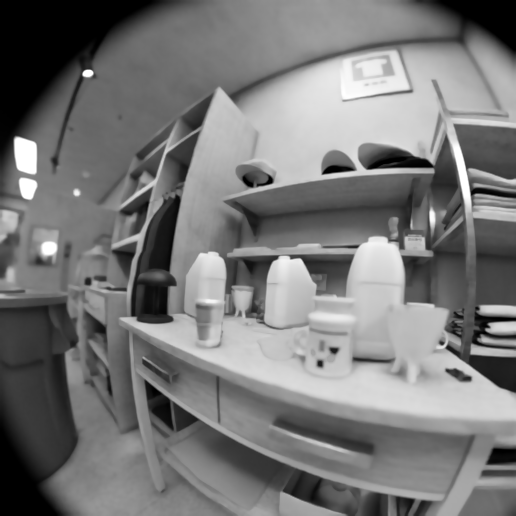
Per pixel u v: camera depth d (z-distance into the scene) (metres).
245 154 1.101
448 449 0.172
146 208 1.095
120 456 0.601
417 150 0.749
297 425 0.261
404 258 0.684
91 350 1.086
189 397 0.371
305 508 0.343
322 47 0.884
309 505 0.340
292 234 1.018
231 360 0.314
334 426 0.240
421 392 0.218
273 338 0.499
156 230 0.739
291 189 0.768
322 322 0.281
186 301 0.708
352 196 0.776
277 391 0.243
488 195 0.377
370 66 0.824
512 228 0.359
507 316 0.351
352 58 0.876
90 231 2.075
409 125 0.758
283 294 0.635
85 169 2.046
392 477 0.197
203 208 0.872
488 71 0.472
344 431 0.233
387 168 0.590
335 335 0.278
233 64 1.033
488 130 0.348
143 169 1.198
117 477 0.486
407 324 0.248
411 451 0.193
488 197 0.377
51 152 1.405
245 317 0.844
